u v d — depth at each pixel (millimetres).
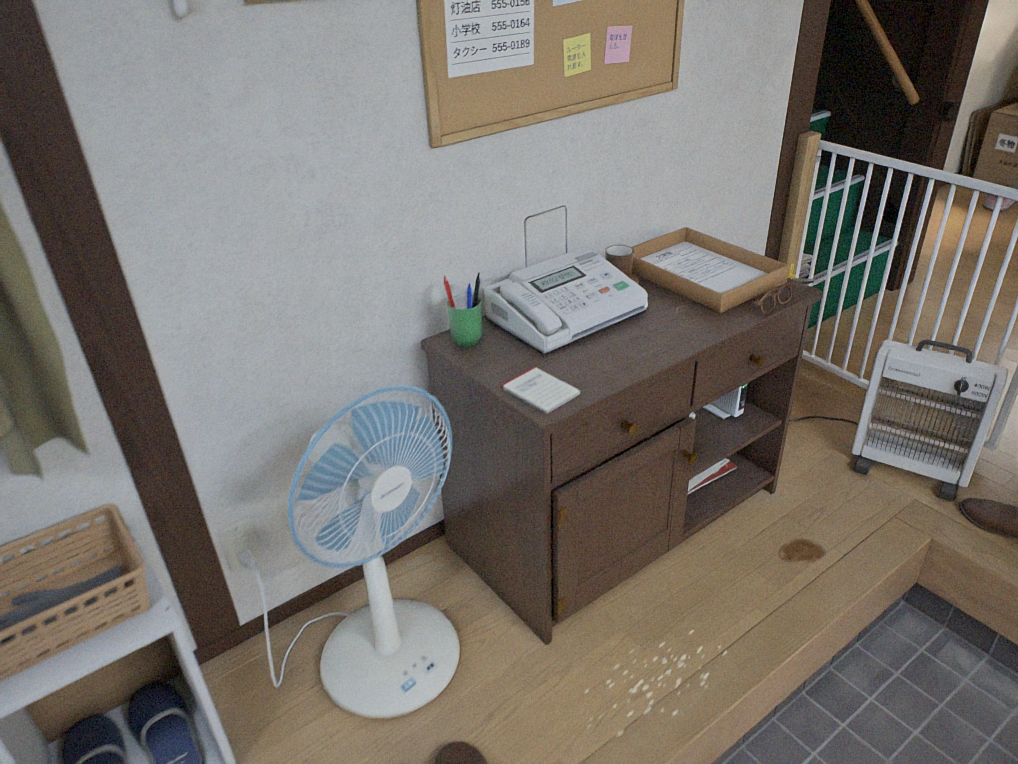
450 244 1693
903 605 2162
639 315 1756
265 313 1494
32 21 1086
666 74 1858
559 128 1741
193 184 1314
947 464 2126
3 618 1296
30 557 1347
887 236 3072
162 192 1289
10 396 1267
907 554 1958
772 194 2343
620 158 1895
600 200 1913
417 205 1600
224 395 1515
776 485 2153
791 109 2221
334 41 1357
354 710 1622
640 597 1872
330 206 1483
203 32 1226
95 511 1388
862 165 3051
